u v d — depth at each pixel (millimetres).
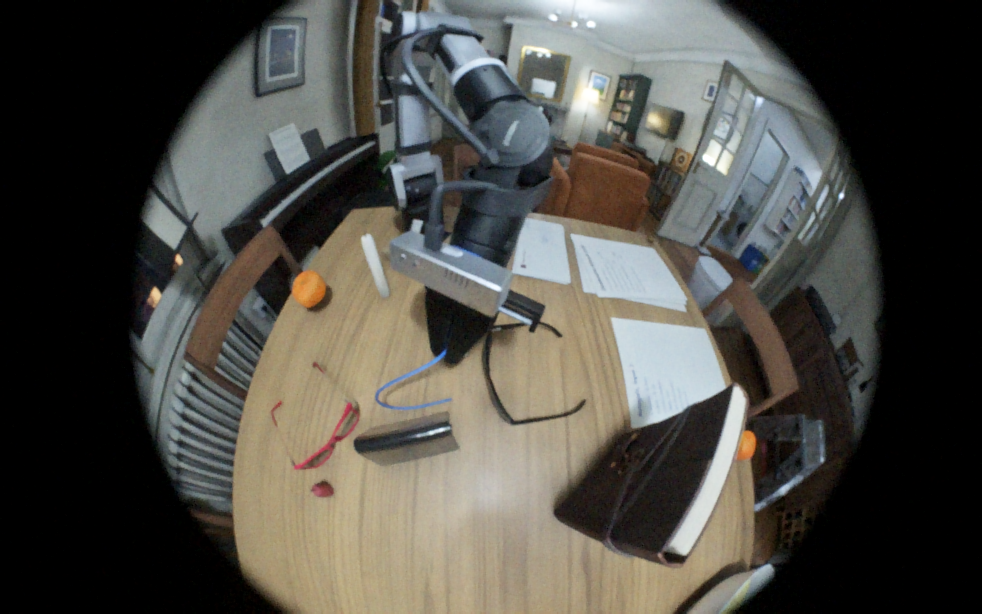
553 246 529
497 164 149
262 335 801
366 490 193
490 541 180
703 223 2091
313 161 879
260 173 579
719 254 2579
